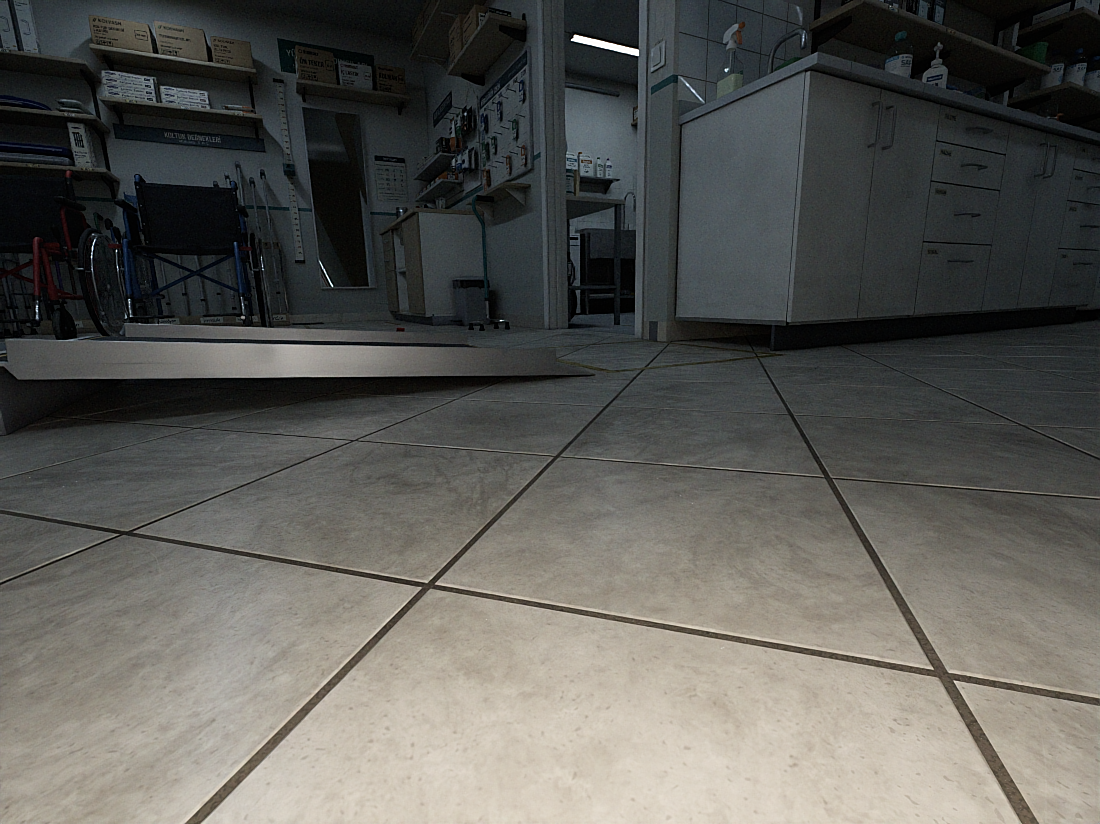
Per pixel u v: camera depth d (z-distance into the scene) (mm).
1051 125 2197
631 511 493
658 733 243
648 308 2321
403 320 4932
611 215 6197
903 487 539
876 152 1764
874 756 229
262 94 4437
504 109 3394
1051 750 230
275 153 4556
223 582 383
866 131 1723
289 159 4598
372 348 1075
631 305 6574
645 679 278
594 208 3540
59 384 1047
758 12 2147
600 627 322
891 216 1864
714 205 1958
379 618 336
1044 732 239
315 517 495
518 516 487
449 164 4498
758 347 1924
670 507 501
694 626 321
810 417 844
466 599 355
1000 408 878
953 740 236
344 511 508
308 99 4595
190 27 3940
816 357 1601
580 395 1073
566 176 3211
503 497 534
